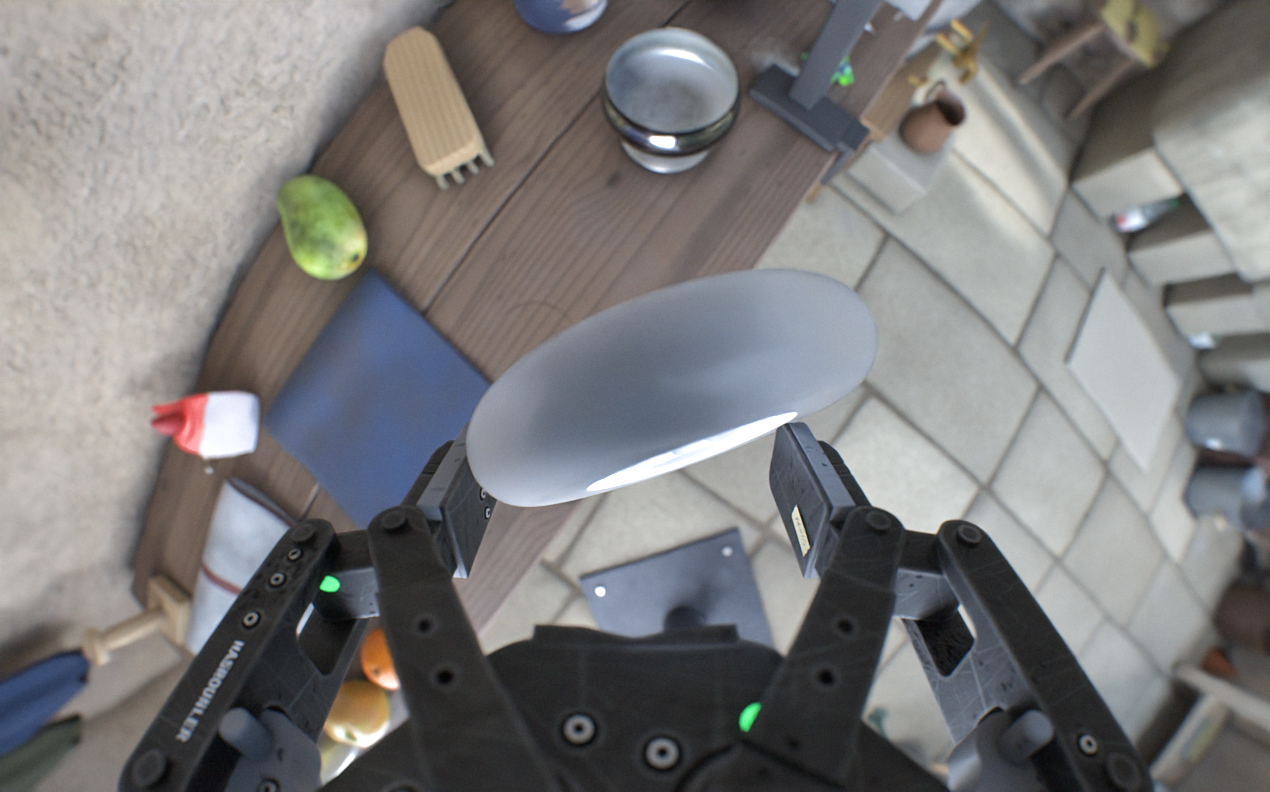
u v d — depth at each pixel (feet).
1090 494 3.882
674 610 3.905
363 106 1.261
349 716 1.072
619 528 3.966
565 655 0.188
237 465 1.281
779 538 3.970
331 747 1.126
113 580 1.274
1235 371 3.291
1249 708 2.574
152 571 1.296
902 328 3.909
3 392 0.609
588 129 1.250
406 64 1.110
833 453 0.357
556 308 1.257
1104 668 3.891
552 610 3.983
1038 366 3.883
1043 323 3.876
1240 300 2.742
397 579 0.219
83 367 0.854
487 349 1.261
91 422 0.946
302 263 1.115
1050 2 3.319
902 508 3.926
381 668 1.110
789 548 3.970
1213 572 3.839
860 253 3.910
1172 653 3.865
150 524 1.293
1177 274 3.313
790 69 1.238
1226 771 2.872
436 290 1.266
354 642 0.248
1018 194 3.865
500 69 1.252
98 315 0.850
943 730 3.937
